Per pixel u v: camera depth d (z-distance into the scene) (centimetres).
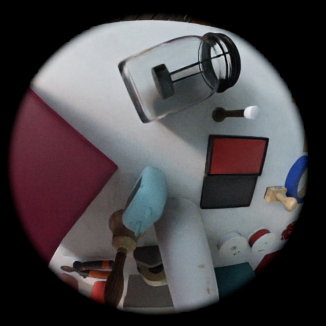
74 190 11.9
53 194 9.8
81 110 20.2
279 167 24.4
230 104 20.7
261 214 27.8
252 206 26.9
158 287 28.9
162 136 21.9
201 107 20.7
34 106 16.3
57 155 13.1
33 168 9.6
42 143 12.6
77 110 20.2
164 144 22.3
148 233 27.9
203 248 16.4
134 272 32.0
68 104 19.8
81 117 20.5
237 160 22.1
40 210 8.0
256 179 24.1
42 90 18.8
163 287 28.8
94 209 25.7
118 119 20.9
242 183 24.8
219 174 23.4
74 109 20.1
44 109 18.1
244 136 20.7
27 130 12.2
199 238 17.6
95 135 21.5
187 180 24.5
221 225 28.1
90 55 17.8
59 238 8.0
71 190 11.6
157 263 24.6
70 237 27.9
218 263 32.2
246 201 26.1
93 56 17.9
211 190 24.9
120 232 22.2
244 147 21.5
